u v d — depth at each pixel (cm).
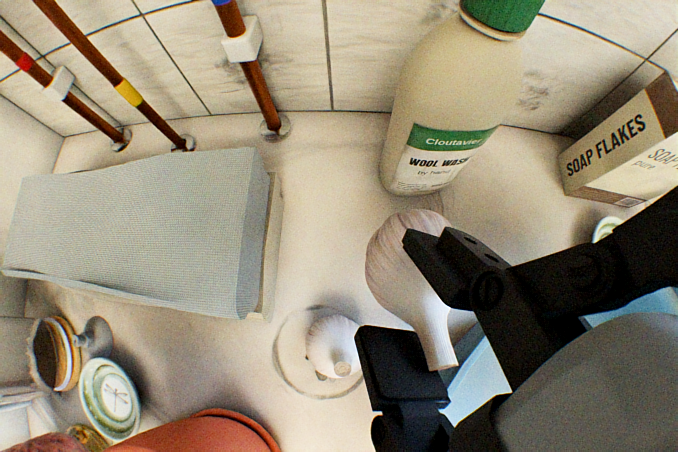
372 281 11.9
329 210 26.3
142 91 24.0
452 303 6.4
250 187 16.2
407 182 22.5
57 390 19.9
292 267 25.0
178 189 15.6
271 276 21.8
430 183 22.6
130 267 14.9
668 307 13.0
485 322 5.3
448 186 26.7
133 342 23.2
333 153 27.9
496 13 7.9
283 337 23.4
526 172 27.0
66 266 14.6
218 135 29.0
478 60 10.2
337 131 28.5
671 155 13.7
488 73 10.7
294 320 23.8
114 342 23.2
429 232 10.8
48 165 28.6
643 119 14.5
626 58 14.4
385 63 21.7
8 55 11.4
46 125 27.0
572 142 28.0
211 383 22.3
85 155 29.5
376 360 9.5
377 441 7.7
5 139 20.3
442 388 9.0
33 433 19.1
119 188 16.3
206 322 23.8
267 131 28.0
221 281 14.2
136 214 15.7
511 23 8.1
